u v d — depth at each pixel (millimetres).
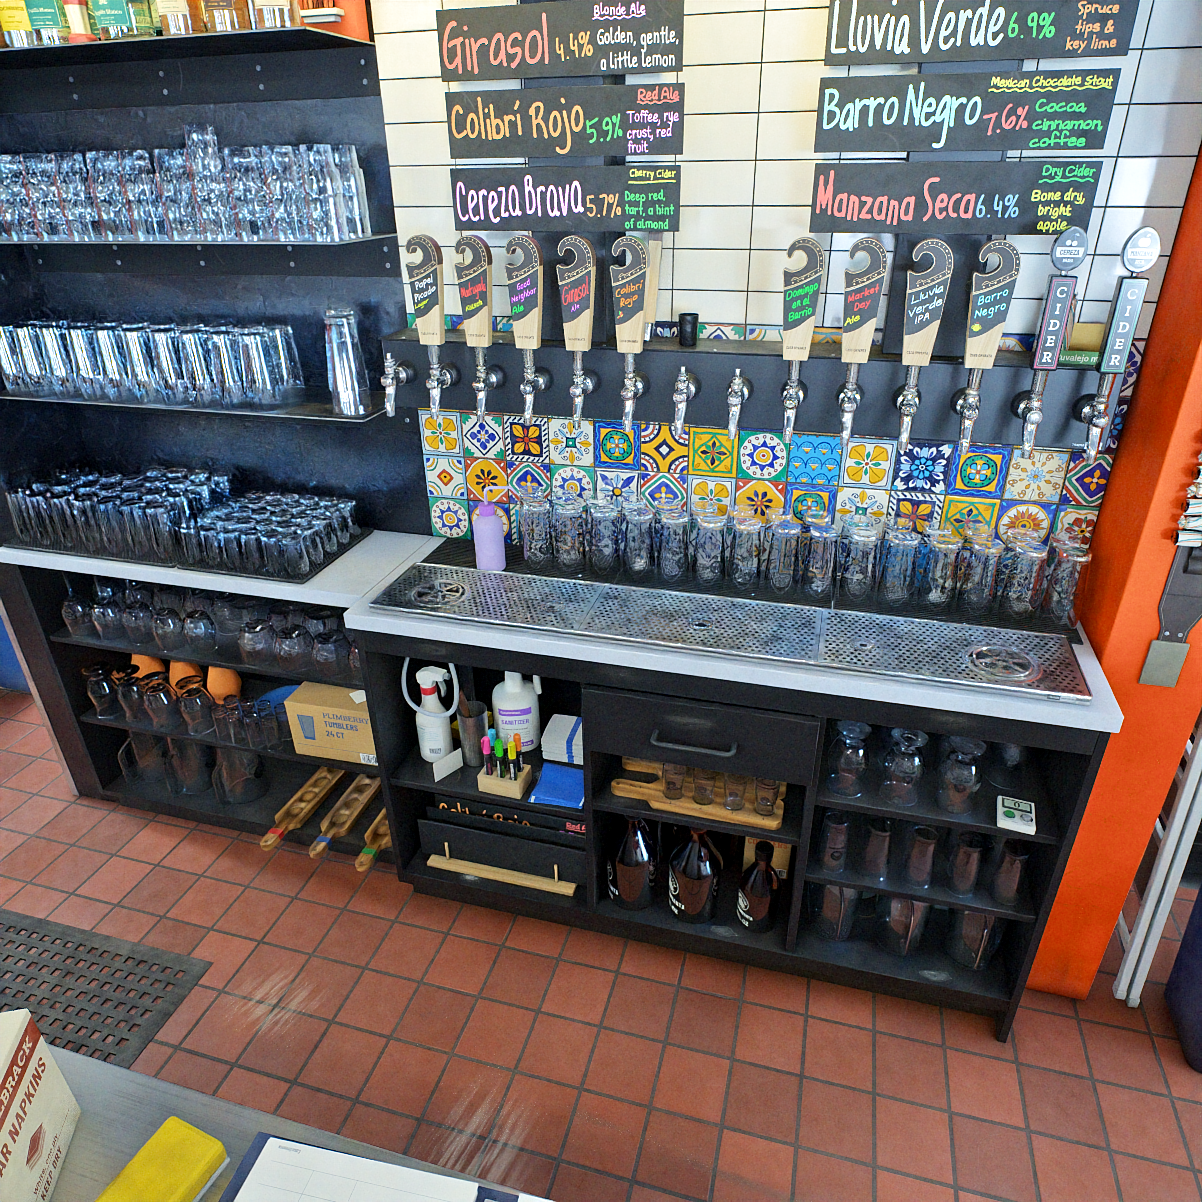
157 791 2490
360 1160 780
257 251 1913
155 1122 827
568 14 1436
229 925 2177
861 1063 1820
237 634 2255
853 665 1529
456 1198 746
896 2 1307
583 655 1653
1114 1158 1635
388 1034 1896
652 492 1919
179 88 1788
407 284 1853
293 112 1752
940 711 1524
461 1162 1648
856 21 1332
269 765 2595
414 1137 1692
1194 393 1325
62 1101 803
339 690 2186
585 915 2037
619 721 1707
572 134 1522
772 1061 1828
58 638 2254
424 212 1767
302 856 2395
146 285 2038
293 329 1985
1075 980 1927
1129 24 1243
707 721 1648
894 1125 1700
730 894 2072
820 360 1562
